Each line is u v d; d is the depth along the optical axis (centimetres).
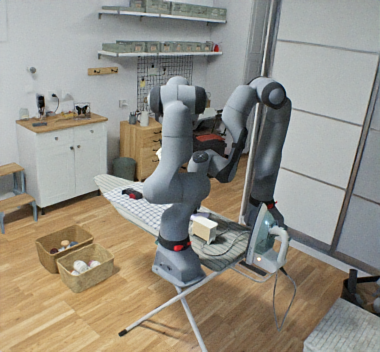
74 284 246.6
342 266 298.6
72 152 339.1
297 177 311.4
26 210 347.5
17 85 318.4
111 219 346.2
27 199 319.2
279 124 160.3
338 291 274.0
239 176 468.6
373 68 249.6
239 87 153.6
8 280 255.2
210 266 149.5
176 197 130.4
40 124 313.9
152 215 182.7
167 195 128.6
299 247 322.3
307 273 292.5
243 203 349.3
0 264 270.4
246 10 443.1
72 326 223.0
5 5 287.1
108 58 382.1
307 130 295.0
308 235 317.6
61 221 335.1
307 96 287.8
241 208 351.6
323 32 266.4
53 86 345.5
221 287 269.6
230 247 161.2
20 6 296.6
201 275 141.5
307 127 294.4
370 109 254.4
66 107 363.7
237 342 222.6
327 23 262.7
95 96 385.7
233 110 153.8
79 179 355.2
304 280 283.9
